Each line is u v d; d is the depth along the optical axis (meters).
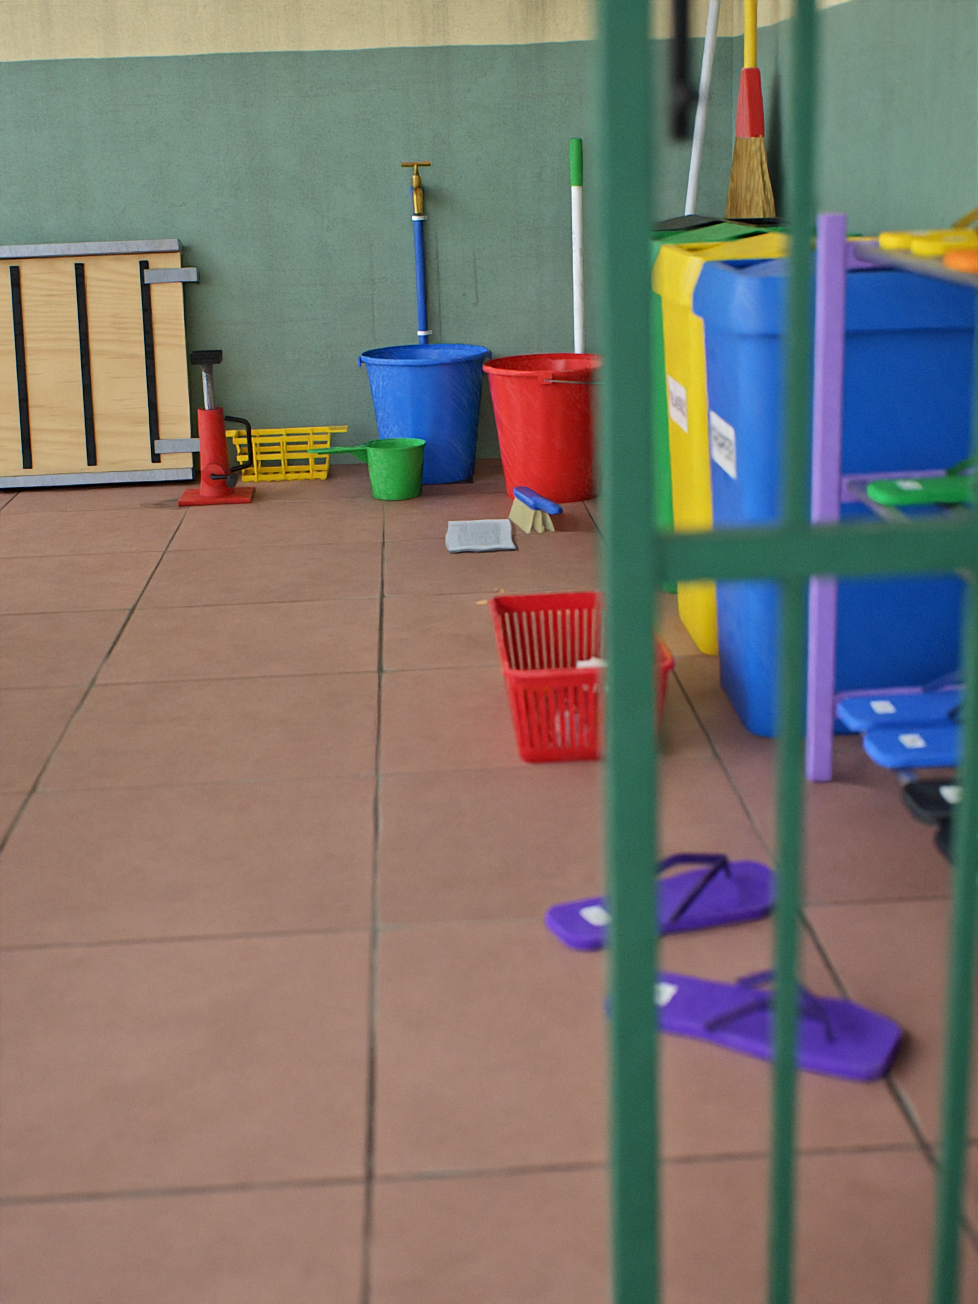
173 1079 1.333
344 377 3.813
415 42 3.615
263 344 3.782
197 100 3.625
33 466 3.687
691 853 1.613
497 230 3.738
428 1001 1.440
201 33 3.586
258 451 3.768
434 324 3.790
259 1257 1.115
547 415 3.301
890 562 0.791
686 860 1.612
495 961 1.506
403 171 3.691
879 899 1.601
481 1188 1.181
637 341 0.753
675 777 1.921
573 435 3.324
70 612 2.700
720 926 1.557
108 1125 1.273
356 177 3.689
